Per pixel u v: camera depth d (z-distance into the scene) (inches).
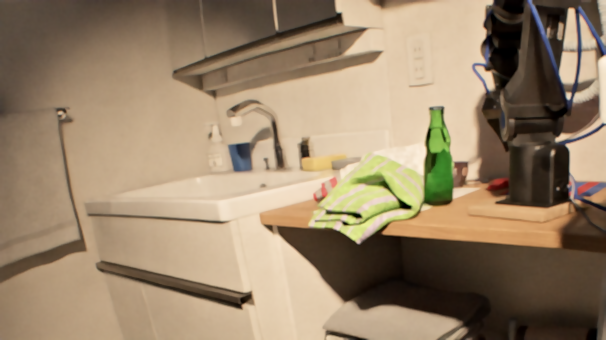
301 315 44.18
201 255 41.98
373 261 50.51
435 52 43.50
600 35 33.87
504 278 47.14
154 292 50.87
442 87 44.52
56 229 50.54
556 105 26.03
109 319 60.58
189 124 63.30
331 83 52.03
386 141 49.54
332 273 46.20
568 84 37.42
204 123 61.28
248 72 56.61
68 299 56.01
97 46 50.53
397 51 45.84
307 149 53.83
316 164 51.10
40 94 47.23
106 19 50.42
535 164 27.62
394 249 52.84
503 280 47.29
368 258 49.80
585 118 37.73
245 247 38.98
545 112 26.39
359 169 36.43
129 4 51.91
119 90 54.61
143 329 56.62
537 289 45.41
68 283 55.63
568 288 43.47
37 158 46.52
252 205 38.70
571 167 40.07
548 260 43.68
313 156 54.47
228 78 59.19
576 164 39.71
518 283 46.40
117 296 58.21
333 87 52.08
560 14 21.12
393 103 48.44
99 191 56.20
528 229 25.76
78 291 56.81
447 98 44.65
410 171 35.40
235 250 38.43
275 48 50.47
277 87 57.17
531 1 20.55
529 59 23.75
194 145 64.57
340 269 46.93
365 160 37.19
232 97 62.81
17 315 51.23
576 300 43.42
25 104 46.36
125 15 51.92
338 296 47.47
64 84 48.92
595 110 36.95
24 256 47.97
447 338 40.53
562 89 24.11
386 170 35.79
